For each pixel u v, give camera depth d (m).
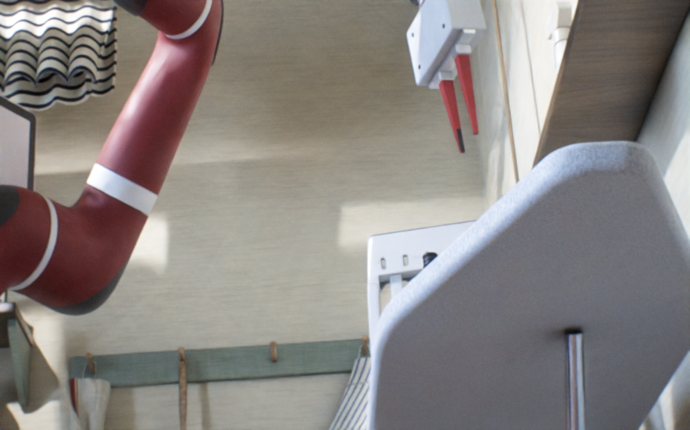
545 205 1.233
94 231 2.016
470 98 1.758
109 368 3.496
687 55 1.813
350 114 3.842
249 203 3.721
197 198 3.727
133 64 3.909
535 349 1.553
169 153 2.073
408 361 1.558
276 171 3.764
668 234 1.306
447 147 3.798
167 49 2.091
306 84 3.883
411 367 1.576
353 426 3.341
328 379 3.508
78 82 3.201
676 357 1.609
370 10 3.991
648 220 1.276
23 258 1.907
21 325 3.413
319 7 3.994
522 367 1.602
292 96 3.866
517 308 1.442
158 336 3.556
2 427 3.448
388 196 3.732
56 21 3.177
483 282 1.376
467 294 1.400
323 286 3.618
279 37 3.950
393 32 3.959
